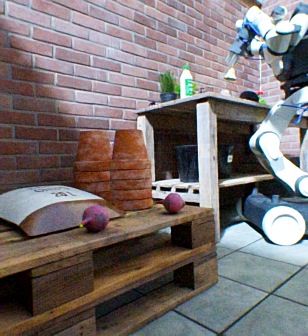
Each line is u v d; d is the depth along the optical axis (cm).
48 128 146.8
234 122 257.8
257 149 164.5
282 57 159.8
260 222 157.4
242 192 285.6
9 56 133.9
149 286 103.2
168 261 84.8
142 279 78.2
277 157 160.5
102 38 169.7
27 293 58.5
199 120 148.2
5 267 52.9
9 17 134.3
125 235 73.1
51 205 81.4
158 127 194.5
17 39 136.4
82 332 65.6
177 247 96.2
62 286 60.8
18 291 62.7
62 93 152.2
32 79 141.2
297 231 143.6
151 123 184.6
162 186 171.8
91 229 73.5
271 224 143.2
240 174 231.0
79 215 82.6
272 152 160.2
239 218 208.3
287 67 159.7
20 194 90.5
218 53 254.6
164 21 206.2
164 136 206.7
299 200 181.1
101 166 124.9
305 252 133.4
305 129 246.5
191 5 227.7
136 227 78.1
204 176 147.8
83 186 124.9
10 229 83.9
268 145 160.1
